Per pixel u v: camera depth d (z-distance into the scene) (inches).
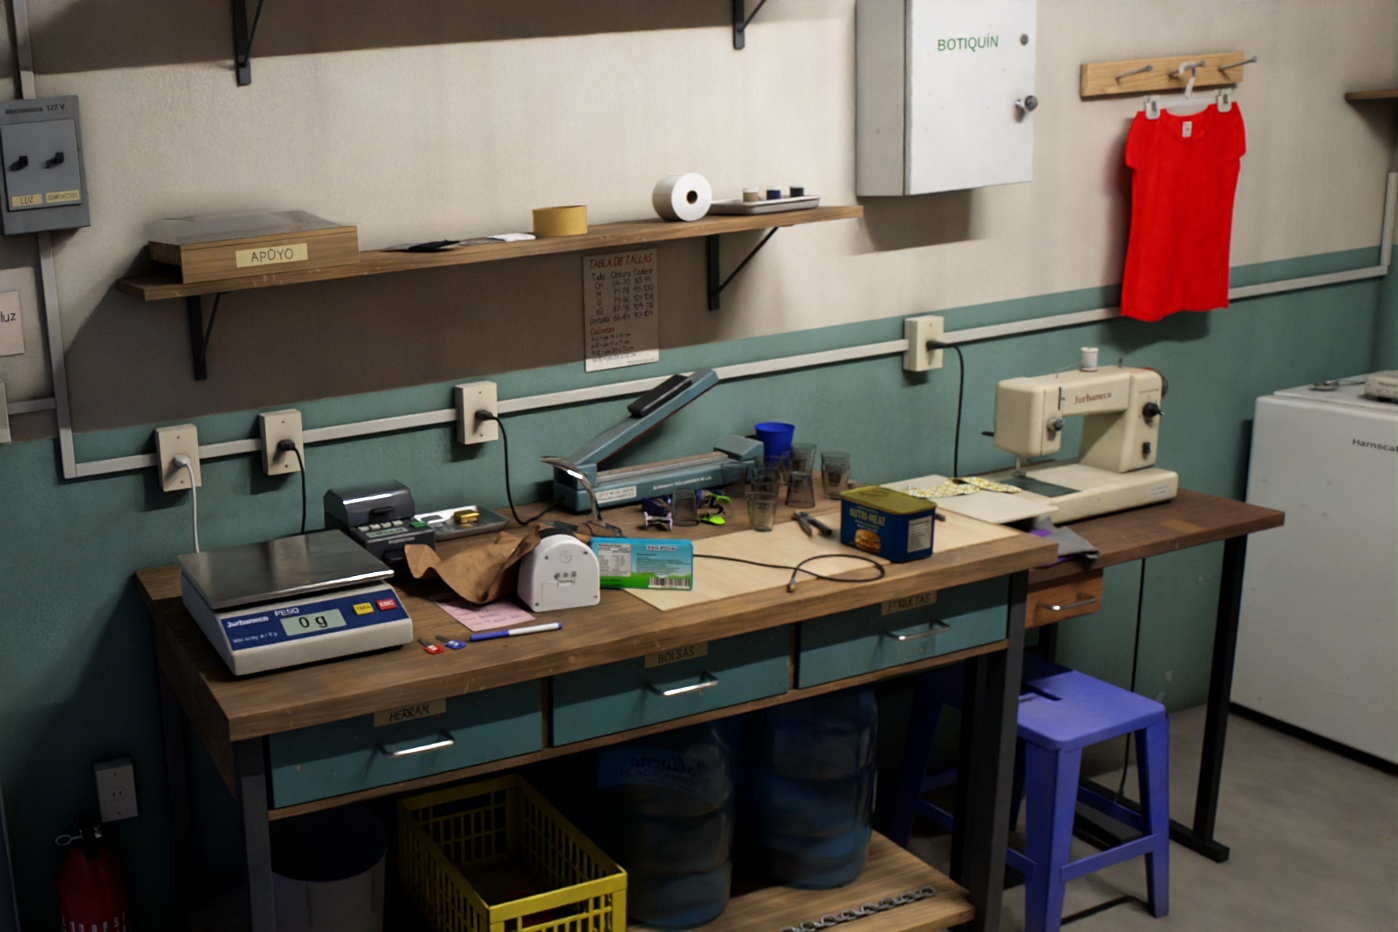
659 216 77.65
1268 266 94.58
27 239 73.21
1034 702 76.57
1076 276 90.35
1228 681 78.79
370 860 72.89
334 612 60.86
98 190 73.58
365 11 75.09
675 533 73.21
